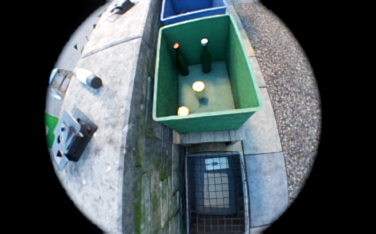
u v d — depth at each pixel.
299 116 1.090
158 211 0.550
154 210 0.514
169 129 0.829
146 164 0.512
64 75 1.158
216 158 1.154
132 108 0.421
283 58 1.321
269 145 1.082
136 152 0.454
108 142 0.374
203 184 1.107
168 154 0.775
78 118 0.430
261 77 1.309
